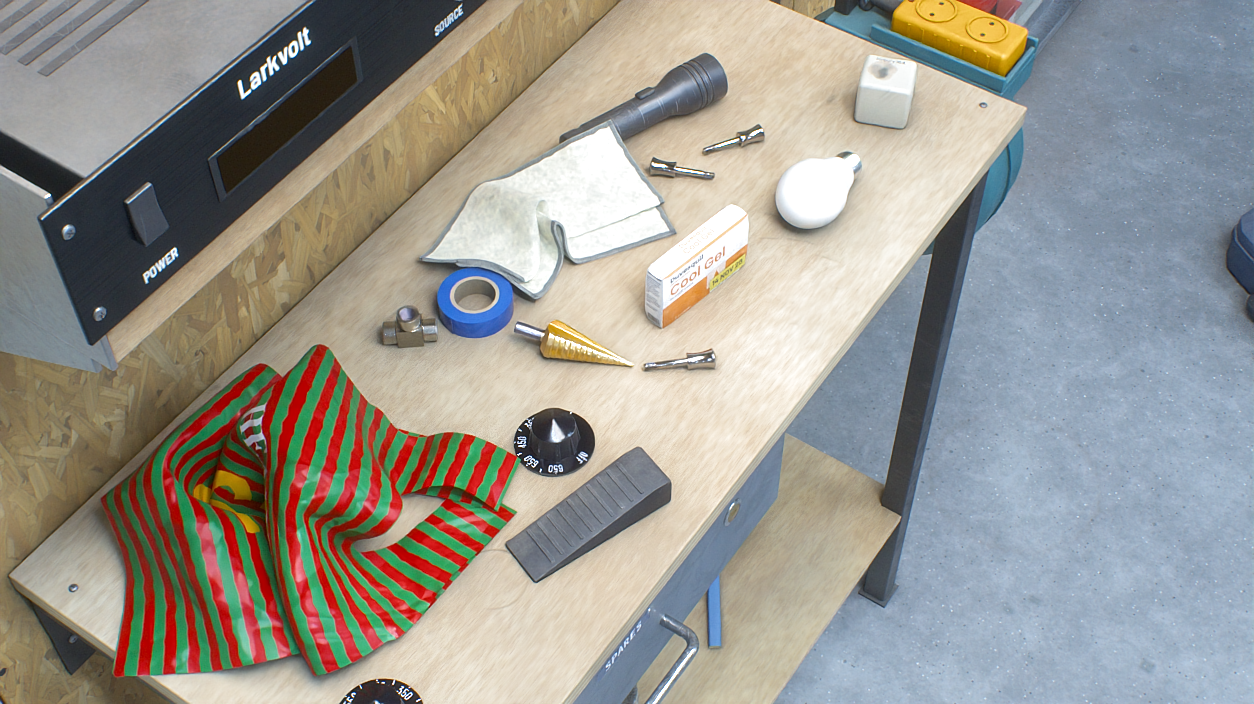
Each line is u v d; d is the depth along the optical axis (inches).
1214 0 116.17
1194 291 99.21
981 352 96.50
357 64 34.17
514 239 55.62
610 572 48.05
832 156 58.73
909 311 98.55
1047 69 111.88
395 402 52.09
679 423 51.40
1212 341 96.76
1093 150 106.91
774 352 53.14
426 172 58.10
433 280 55.30
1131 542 88.16
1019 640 84.56
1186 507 89.51
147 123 30.06
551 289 54.97
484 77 58.52
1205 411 93.56
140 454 50.96
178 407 51.89
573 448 50.37
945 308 67.92
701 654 75.18
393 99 36.36
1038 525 88.92
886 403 94.25
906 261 55.55
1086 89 110.57
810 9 81.80
